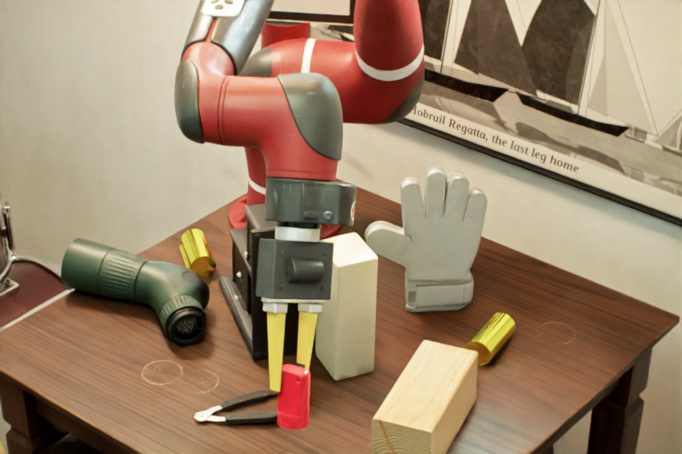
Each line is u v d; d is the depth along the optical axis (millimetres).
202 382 2274
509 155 2735
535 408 2222
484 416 2206
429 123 2832
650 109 2495
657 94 2474
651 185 2558
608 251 2692
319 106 1749
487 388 2265
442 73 2761
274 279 1757
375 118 2417
